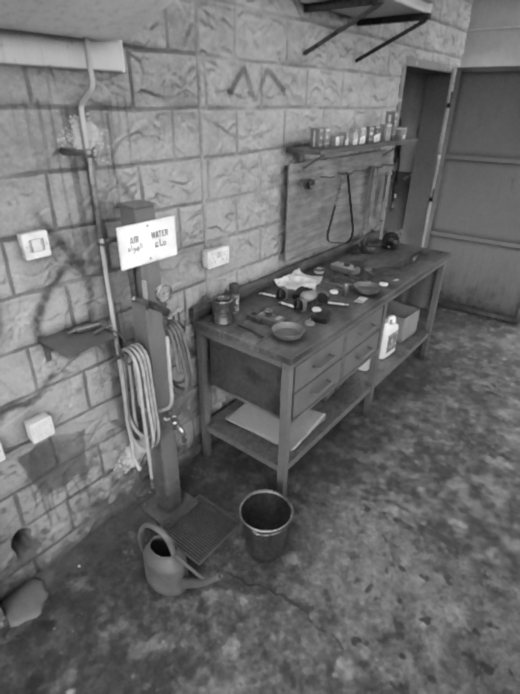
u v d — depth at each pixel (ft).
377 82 9.675
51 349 5.589
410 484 8.119
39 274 5.154
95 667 5.431
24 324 5.203
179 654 5.576
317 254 9.884
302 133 8.167
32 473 5.897
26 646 5.629
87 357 6.032
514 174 12.760
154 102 5.668
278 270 8.933
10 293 4.977
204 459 8.607
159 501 7.481
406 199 14.813
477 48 26.465
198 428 8.473
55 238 5.188
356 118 9.458
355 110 9.357
